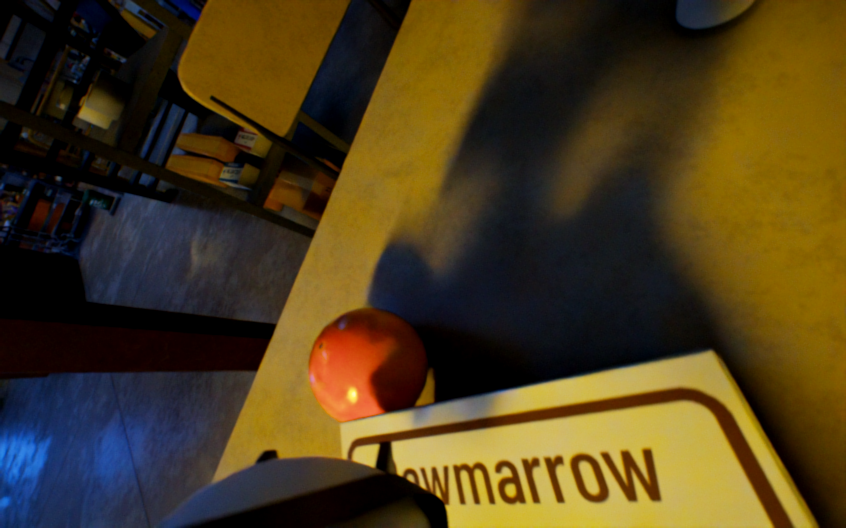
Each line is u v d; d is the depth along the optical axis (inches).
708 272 6.29
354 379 7.07
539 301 8.02
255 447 13.09
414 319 10.11
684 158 7.01
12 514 153.63
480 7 12.03
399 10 68.96
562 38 9.60
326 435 11.01
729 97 6.82
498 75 10.67
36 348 19.38
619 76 8.30
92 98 35.64
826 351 5.19
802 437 5.11
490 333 8.54
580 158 8.35
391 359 7.36
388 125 13.45
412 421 5.28
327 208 14.49
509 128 9.87
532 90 9.74
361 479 2.89
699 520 3.16
